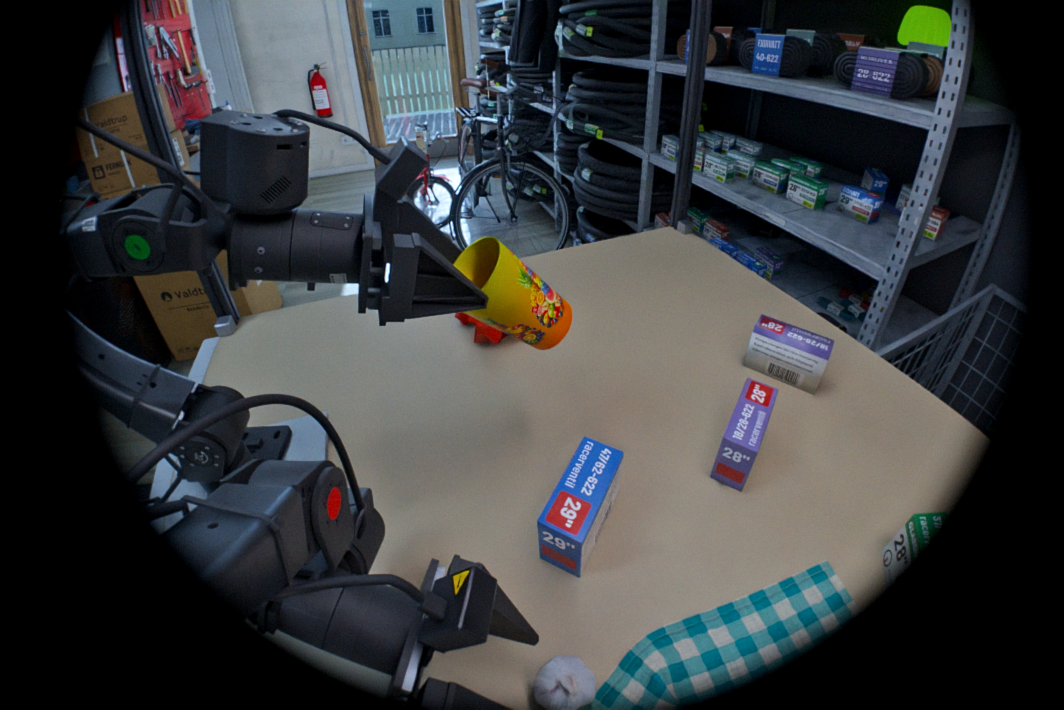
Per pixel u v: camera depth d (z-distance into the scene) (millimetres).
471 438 545
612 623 351
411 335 733
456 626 217
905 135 1291
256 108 3836
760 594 360
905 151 1302
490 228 3100
